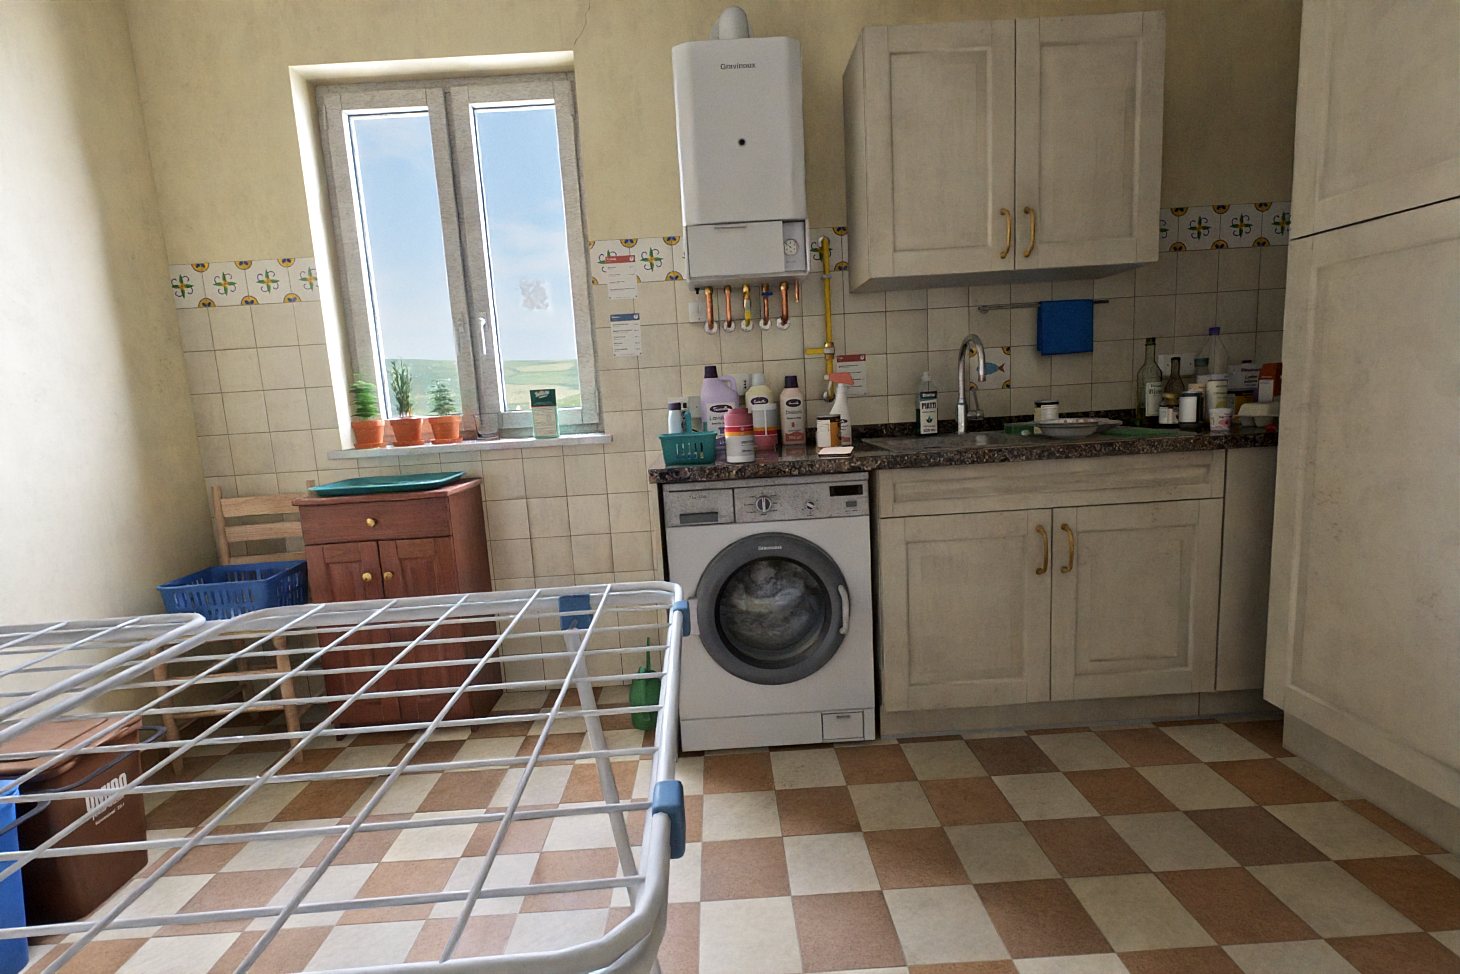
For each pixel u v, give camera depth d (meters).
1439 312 1.401
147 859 1.728
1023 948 1.322
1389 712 1.559
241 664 2.470
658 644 2.605
